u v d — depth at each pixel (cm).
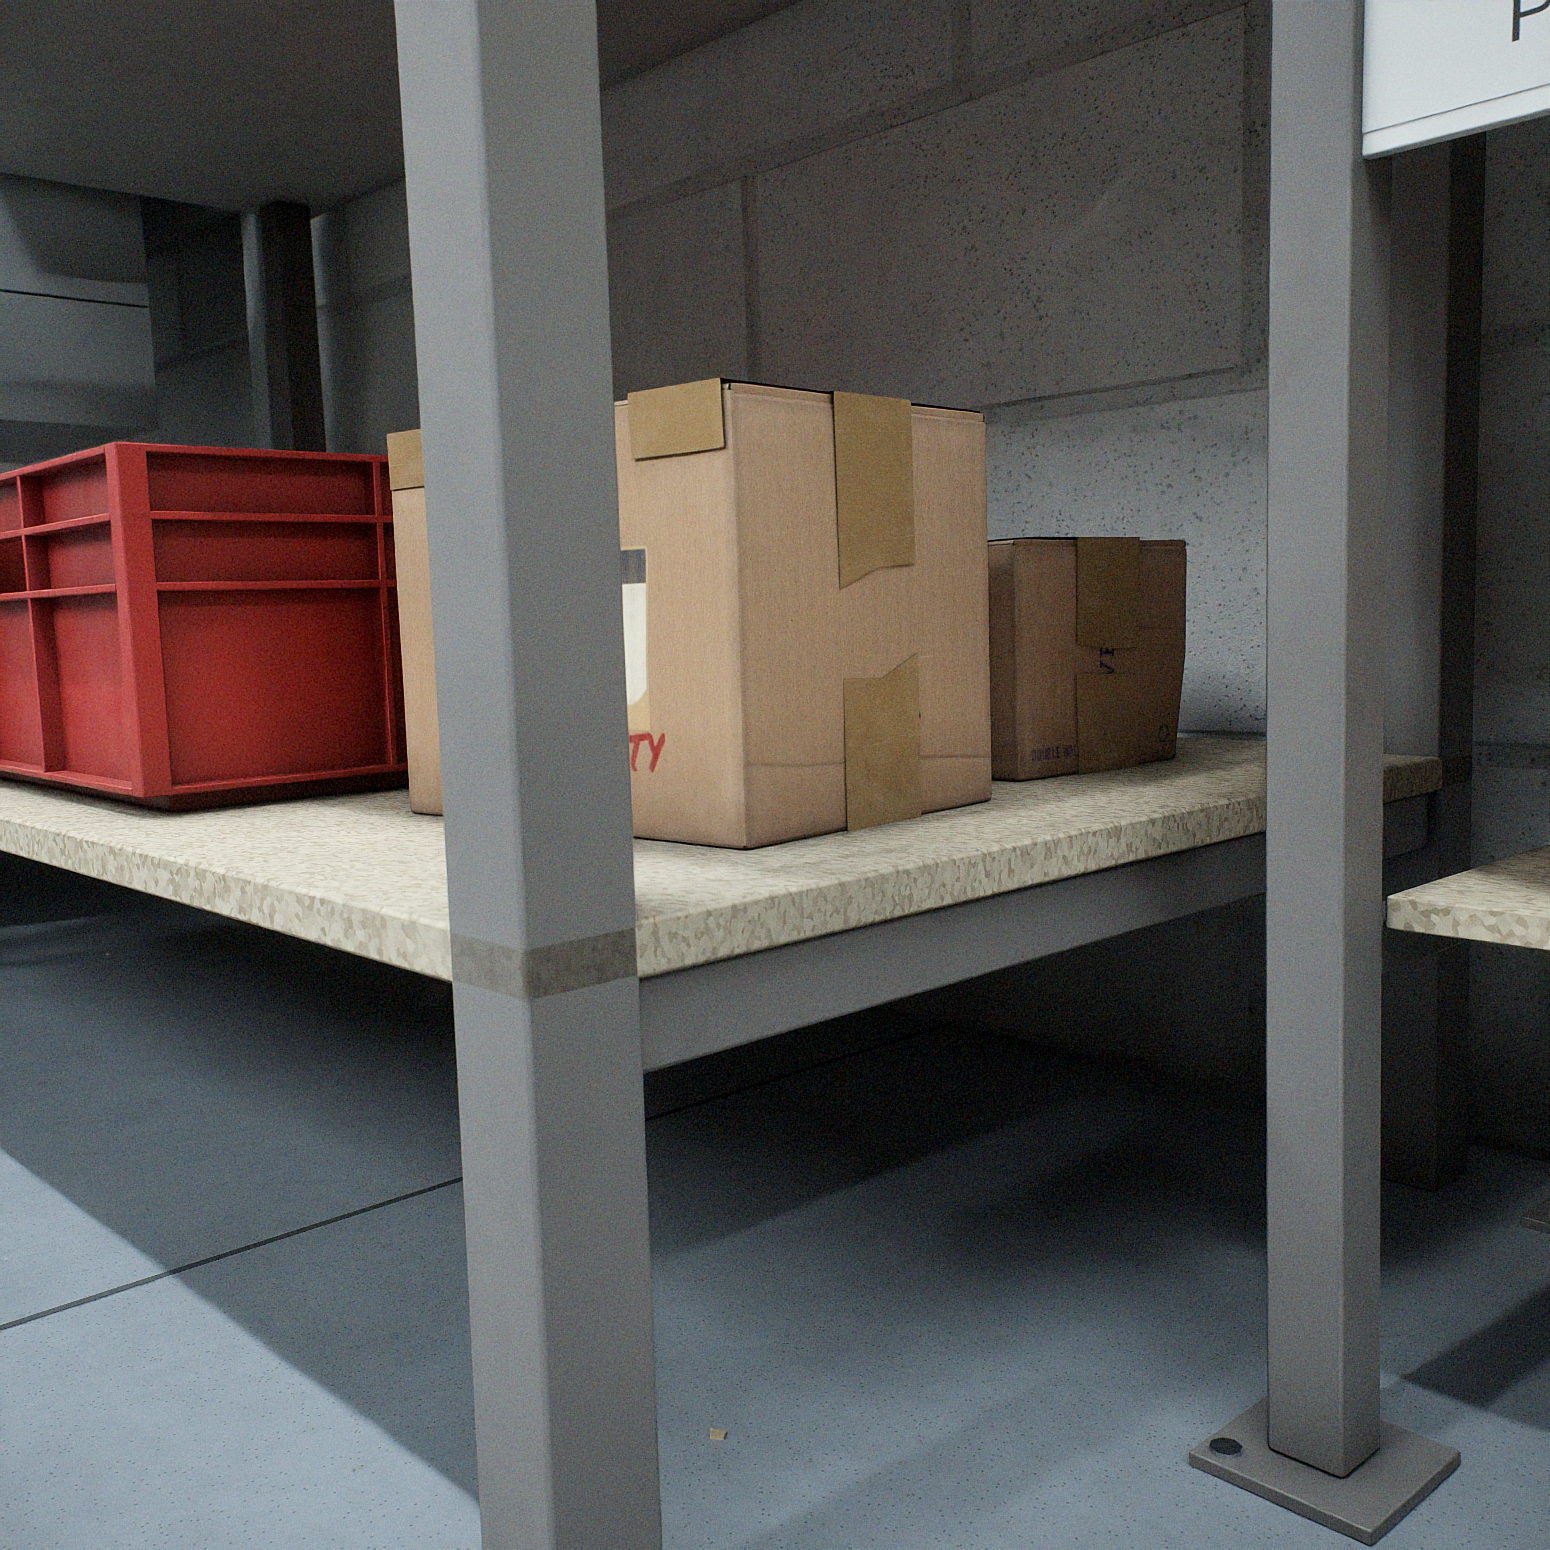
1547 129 80.5
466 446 41.1
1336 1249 54.0
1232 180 93.5
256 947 153.2
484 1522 45.9
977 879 54.4
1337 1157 53.7
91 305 169.0
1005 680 73.9
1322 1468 55.3
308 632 76.1
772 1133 94.1
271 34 119.7
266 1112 101.5
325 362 178.4
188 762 72.5
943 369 111.2
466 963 43.7
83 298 168.4
